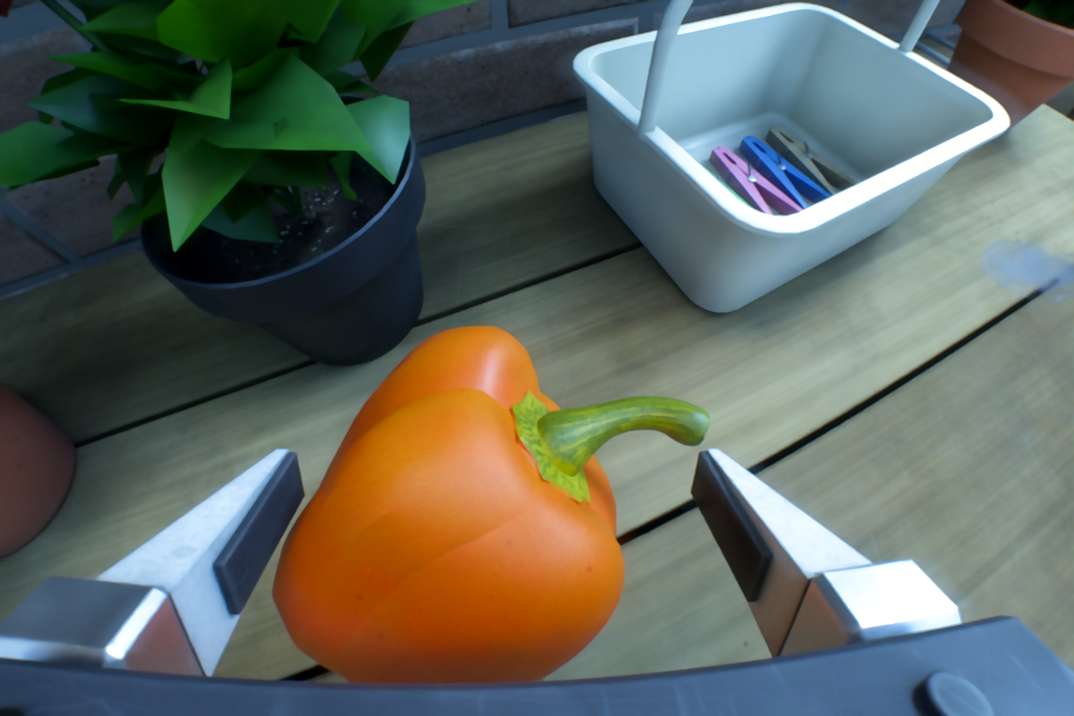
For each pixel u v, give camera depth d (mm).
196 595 62
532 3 281
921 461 196
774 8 284
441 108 316
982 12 296
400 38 154
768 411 215
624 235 283
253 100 116
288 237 185
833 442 204
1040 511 178
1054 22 282
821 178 292
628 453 206
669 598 170
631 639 162
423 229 290
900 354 230
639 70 266
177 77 102
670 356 234
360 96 284
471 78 307
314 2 112
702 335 241
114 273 277
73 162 112
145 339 246
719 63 290
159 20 89
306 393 226
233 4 94
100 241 276
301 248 182
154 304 261
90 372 233
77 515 188
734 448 205
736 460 202
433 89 302
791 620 67
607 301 255
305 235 185
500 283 264
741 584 80
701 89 299
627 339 241
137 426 216
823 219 168
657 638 162
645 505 192
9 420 166
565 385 227
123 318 255
